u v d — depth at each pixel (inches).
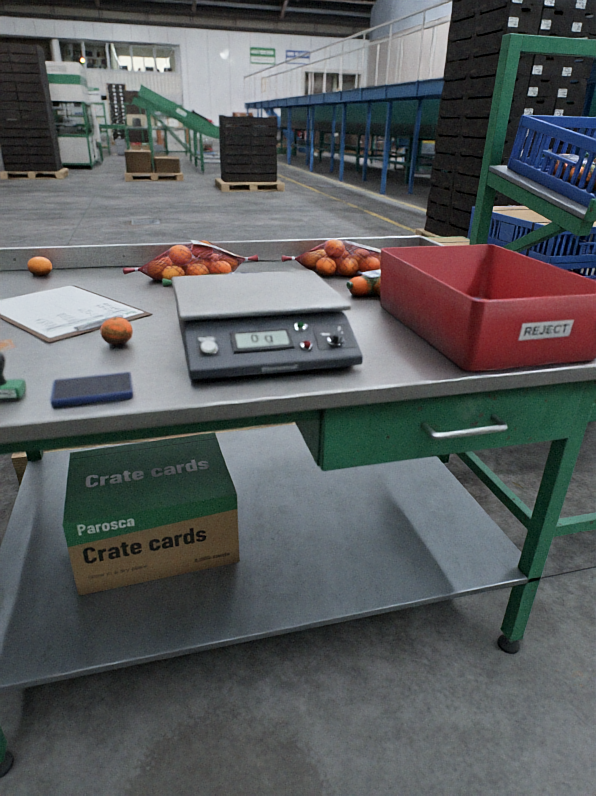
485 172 63.44
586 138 50.58
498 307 34.23
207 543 48.60
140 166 449.29
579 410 41.90
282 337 35.73
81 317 44.12
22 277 55.29
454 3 199.43
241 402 32.17
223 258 56.68
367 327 44.12
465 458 74.40
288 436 71.18
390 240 67.02
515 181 58.47
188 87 1208.97
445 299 37.39
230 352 34.52
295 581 48.79
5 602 45.96
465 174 223.68
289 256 64.62
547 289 43.41
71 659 41.29
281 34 1208.60
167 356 37.82
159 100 484.88
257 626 44.36
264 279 43.03
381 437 37.45
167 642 42.81
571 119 60.17
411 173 402.16
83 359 37.03
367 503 59.02
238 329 35.93
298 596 47.26
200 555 48.95
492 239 98.75
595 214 49.40
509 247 60.84
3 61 404.86
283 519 56.34
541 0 171.91
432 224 230.27
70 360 36.83
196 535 47.81
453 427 38.74
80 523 43.64
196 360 33.73
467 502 59.57
